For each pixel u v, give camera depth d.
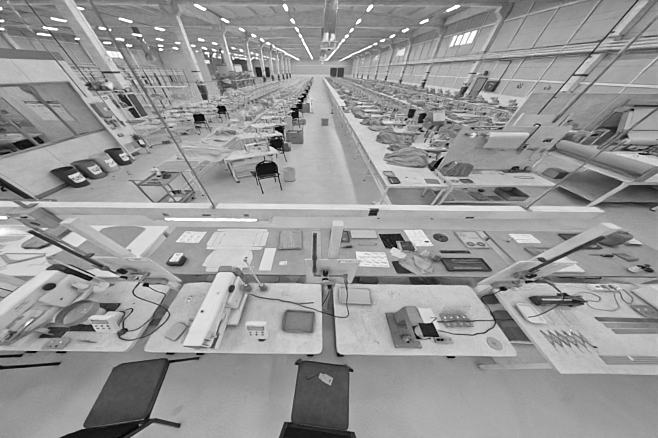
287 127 7.530
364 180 4.826
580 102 5.817
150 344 1.360
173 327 1.437
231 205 0.967
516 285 1.428
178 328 1.431
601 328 1.386
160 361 1.477
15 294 1.316
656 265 1.916
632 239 2.156
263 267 1.873
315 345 1.360
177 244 2.115
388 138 4.974
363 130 6.117
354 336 1.407
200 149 4.361
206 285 1.734
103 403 1.290
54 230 2.220
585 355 1.254
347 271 1.340
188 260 1.938
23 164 3.842
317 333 1.422
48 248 2.059
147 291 1.684
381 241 2.167
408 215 0.974
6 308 1.242
